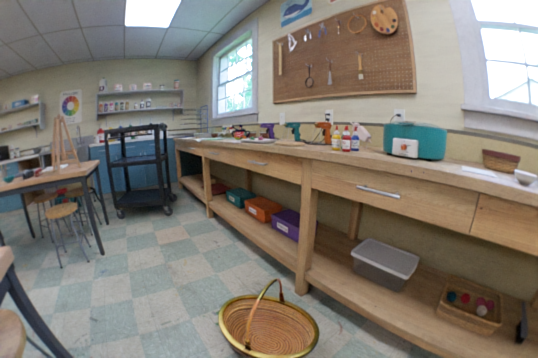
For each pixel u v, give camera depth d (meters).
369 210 1.320
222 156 1.684
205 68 3.304
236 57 2.591
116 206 1.996
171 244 1.656
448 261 0.864
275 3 1.676
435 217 0.509
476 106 0.626
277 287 1.203
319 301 1.063
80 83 2.396
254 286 1.212
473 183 0.387
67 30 1.276
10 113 1.535
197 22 2.112
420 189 0.546
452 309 0.528
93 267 1.161
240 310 0.911
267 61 1.945
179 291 1.113
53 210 1.052
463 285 0.652
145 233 1.802
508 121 0.511
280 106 1.904
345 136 0.825
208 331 0.845
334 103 1.422
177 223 2.071
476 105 0.626
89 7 1.103
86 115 2.616
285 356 0.581
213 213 2.371
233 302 0.873
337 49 1.267
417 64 0.876
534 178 0.248
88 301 0.834
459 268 0.800
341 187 0.808
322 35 1.334
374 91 1.125
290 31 1.612
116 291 0.995
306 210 0.989
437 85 0.816
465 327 0.462
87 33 1.559
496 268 0.595
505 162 0.444
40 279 0.813
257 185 2.426
